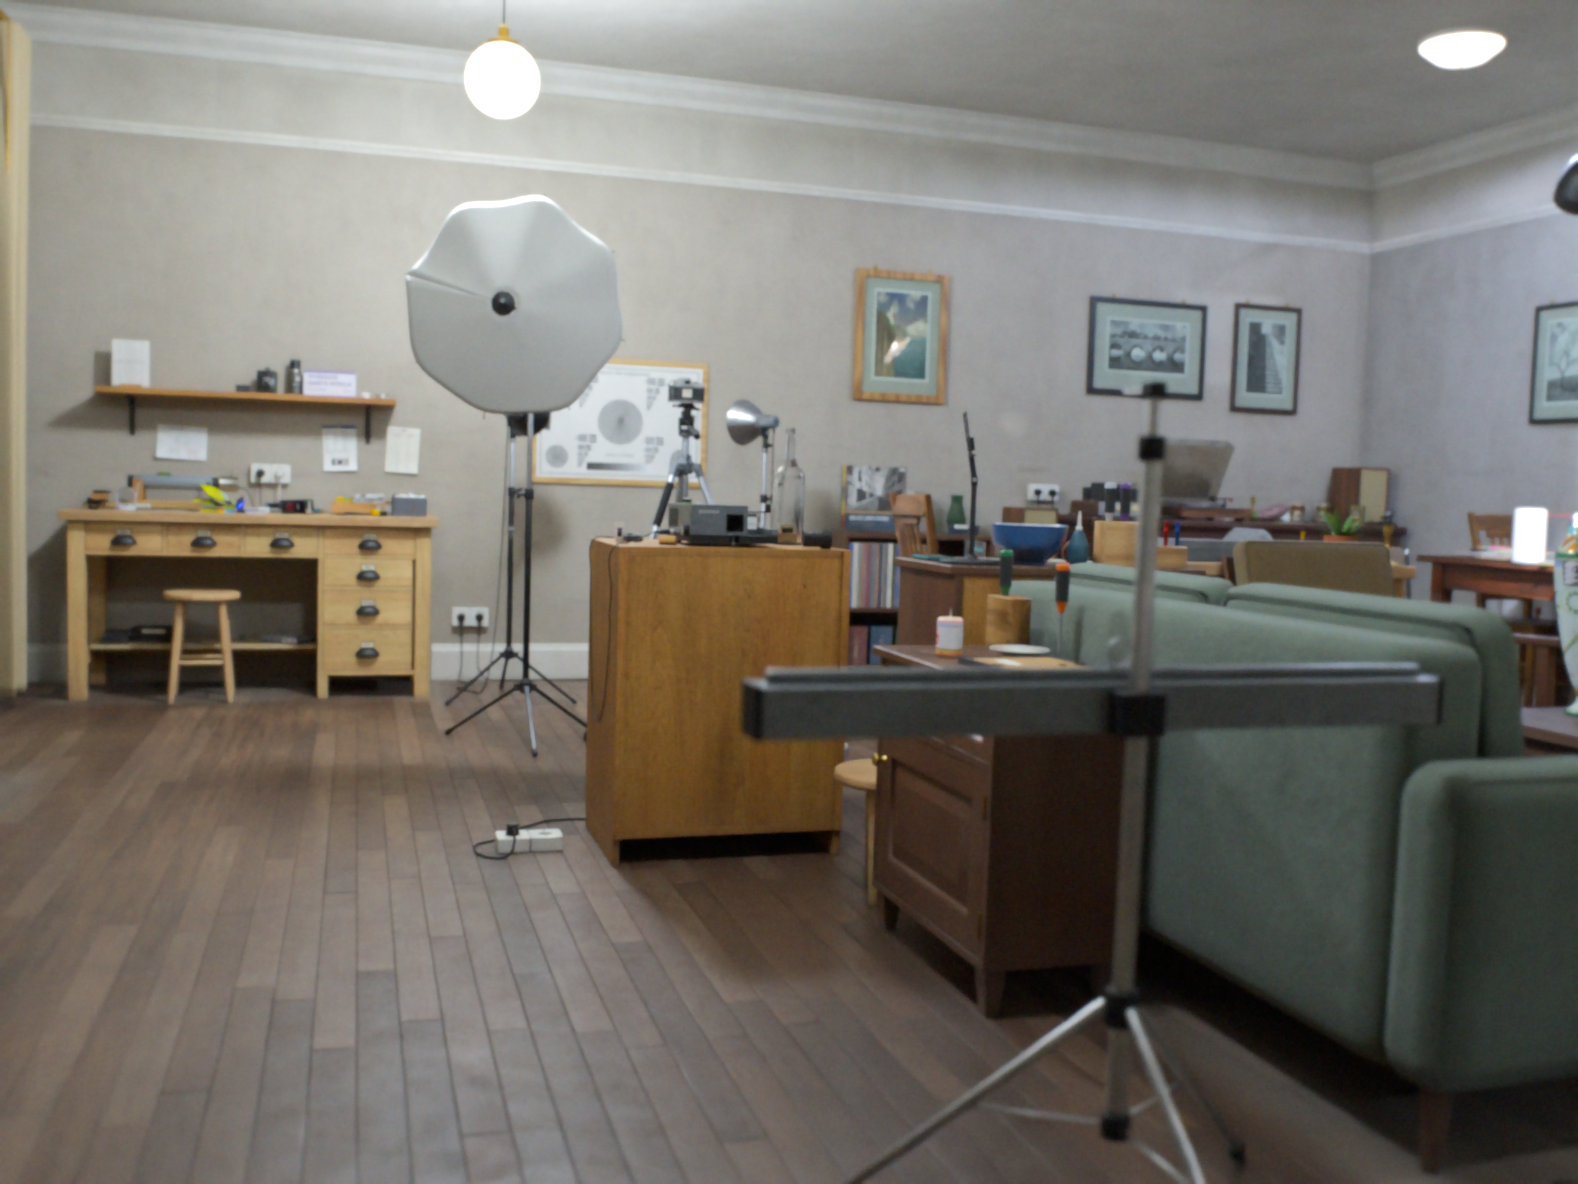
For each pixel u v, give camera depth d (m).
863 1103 2.179
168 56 6.077
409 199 6.428
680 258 6.824
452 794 4.227
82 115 5.995
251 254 6.246
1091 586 3.069
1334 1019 2.109
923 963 2.844
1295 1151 2.052
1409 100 6.590
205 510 5.772
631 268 6.757
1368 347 8.027
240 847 3.542
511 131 6.538
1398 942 1.973
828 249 7.042
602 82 6.582
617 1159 1.969
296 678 6.451
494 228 4.660
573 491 6.761
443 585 6.615
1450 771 1.923
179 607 5.687
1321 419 7.992
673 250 6.810
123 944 2.781
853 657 6.925
